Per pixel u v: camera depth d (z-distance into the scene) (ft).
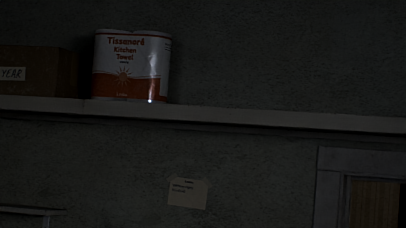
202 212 8.480
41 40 9.159
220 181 8.448
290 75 8.317
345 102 8.138
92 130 8.901
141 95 8.082
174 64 8.682
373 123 7.129
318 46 8.255
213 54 8.566
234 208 8.385
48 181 9.009
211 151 8.498
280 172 8.275
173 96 8.662
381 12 8.099
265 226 8.280
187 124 8.521
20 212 8.562
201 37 8.617
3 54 8.341
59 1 9.127
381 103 8.037
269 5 8.432
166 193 8.609
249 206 8.342
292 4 8.363
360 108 8.091
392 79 8.023
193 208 8.511
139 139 8.738
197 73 8.602
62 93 8.298
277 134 8.241
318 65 8.242
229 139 8.452
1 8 9.332
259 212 8.308
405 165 7.881
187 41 8.658
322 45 8.244
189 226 8.510
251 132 8.319
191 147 8.564
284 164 8.269
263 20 8.439
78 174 8.912
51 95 8.164
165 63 8.174
